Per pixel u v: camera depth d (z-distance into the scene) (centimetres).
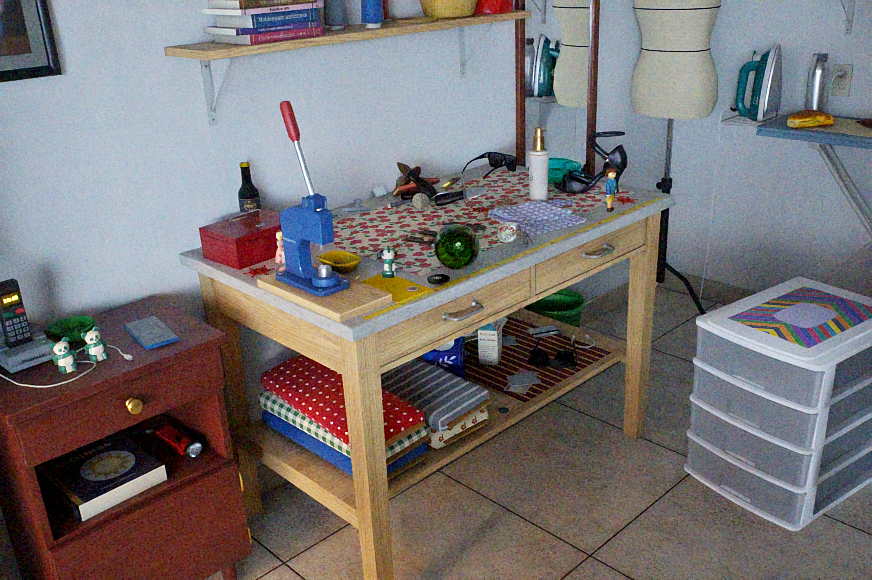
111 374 168.0
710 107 308.5
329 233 173.3
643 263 244.1
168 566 189.9
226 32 192.0
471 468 256.6
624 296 367.3
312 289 175.7
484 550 221.5
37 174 182.8
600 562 215.3
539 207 229.9
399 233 217.8
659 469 251.8
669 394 292.9
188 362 180.3
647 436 268.8
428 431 207.2
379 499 187.1
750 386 221.6
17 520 183.3
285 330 190.7
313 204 170.6
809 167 319.8
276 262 201.1
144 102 195.5
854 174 308.6
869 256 313.4
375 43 238.5
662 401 288.7
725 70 332.5
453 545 223.9
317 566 218.6
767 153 330.2
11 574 201.4
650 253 243.4
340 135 237.9
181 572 192.9
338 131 237.1
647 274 245.3
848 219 315.0
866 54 293.6
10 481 176.1
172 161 204.1
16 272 184.8
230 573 208.9
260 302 195.3
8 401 159.4
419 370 231.1
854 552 214.6
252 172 220.7
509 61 279.5
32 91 177.9
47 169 184.0
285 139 225.3
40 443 161.6
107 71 187.8
